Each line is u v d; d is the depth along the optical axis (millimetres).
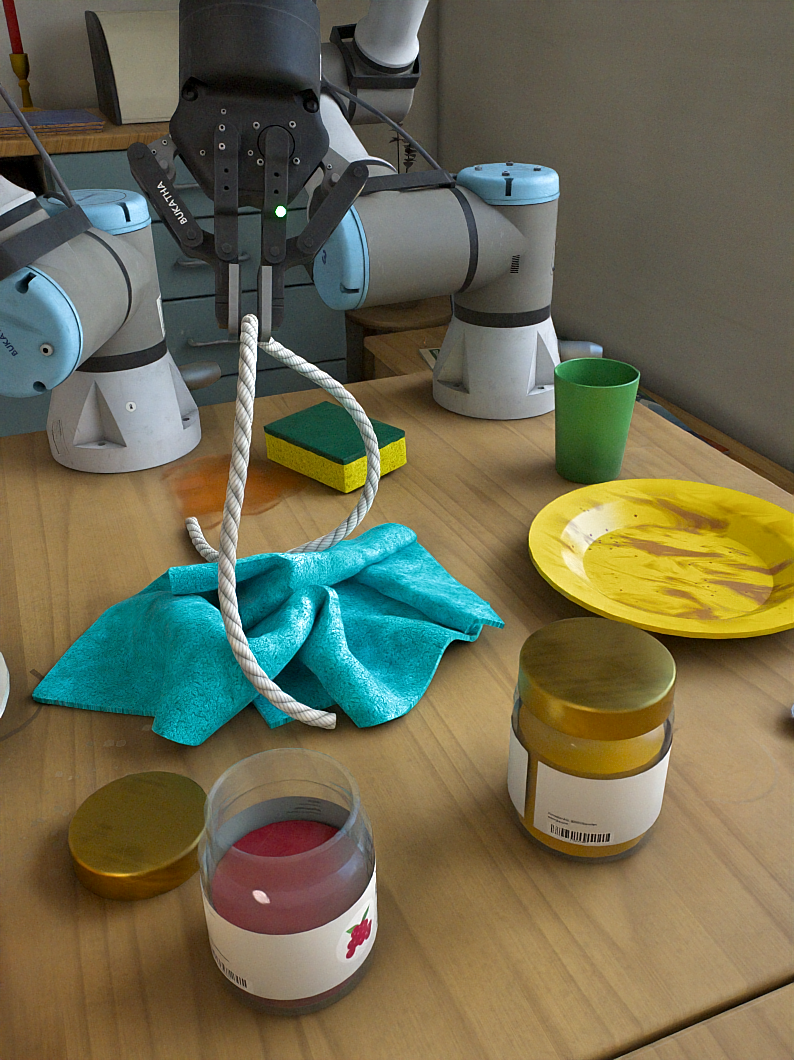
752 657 575
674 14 1546
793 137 1368
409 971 396
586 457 759
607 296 1870
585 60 1790
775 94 1383
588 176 1852
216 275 515
